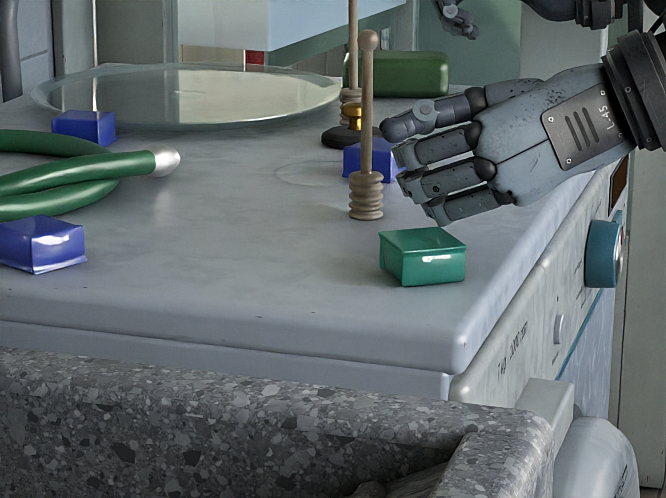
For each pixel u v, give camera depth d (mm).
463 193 855
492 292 818
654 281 2453
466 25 1288
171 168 1020
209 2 2030
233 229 919
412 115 843
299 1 2079
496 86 848
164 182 1020
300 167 1060
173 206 965
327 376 781
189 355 801
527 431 620
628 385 2511
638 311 2474
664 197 2412
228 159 1080
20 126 1175
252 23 2014
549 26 1434
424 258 814
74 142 1065
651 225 2430
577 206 1073
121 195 989
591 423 1114
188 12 2046
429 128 849
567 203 1020
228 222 932
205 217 942
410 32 2461
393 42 2429
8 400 676
